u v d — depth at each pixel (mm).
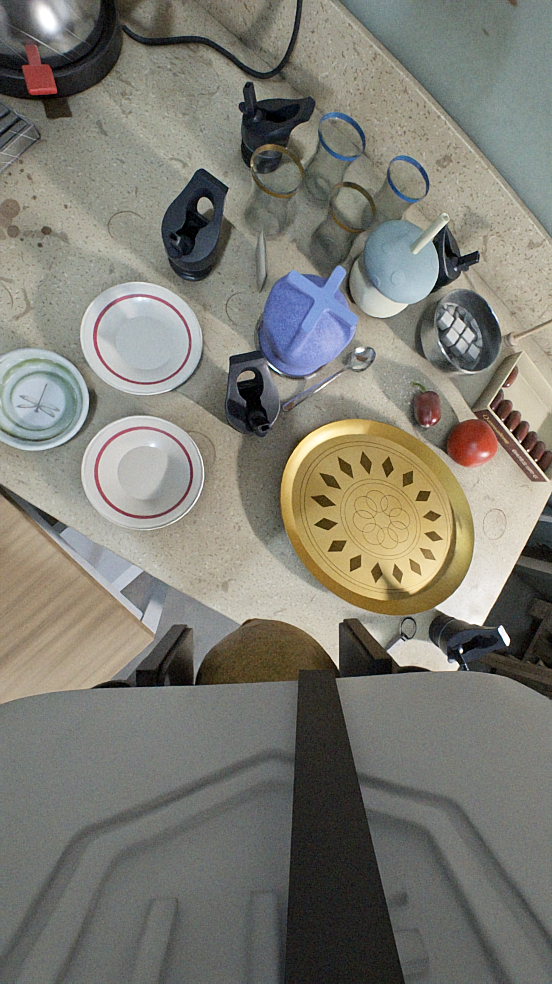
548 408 497
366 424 390
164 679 84
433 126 329
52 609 352
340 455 394
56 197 298
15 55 254
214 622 1237
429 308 431
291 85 365
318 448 385
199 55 332
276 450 375
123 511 316
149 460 330
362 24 288
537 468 461
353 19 283
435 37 270
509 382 453
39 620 348
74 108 298
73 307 309
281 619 382
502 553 482
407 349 422
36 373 293
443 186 379
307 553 383
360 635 108
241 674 100
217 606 360
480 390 461
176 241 273
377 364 410
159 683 84
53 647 352
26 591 343
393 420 419
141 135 319
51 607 351
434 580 441
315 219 380
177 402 341
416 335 426
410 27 272
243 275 357
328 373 391
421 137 345
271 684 55
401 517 422
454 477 426
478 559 468
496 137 315
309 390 378
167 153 328
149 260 328
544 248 373
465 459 408
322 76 339
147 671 82
